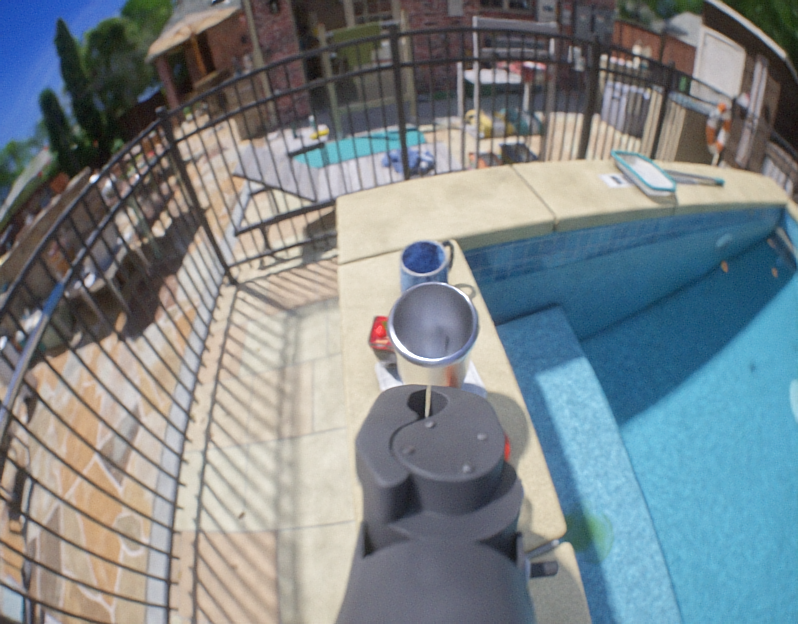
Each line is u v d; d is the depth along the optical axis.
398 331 0.403
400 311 0.392
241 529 1.195
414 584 0.063
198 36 8.729
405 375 0.378
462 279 0.630
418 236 0.737
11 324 1.977
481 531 0.084
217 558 1.107
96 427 1.588
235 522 1.215
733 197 0.766
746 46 1.471
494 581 0.063
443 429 0.122
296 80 4.438
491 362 0.505
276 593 1.021
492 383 0.482
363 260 0.712
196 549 1.127
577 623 0.251
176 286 2.430
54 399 1.809
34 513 1.084
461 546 0.073
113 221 0.999
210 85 7.677
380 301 0.623
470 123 2.181
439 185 0.877
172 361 1.882
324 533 1.174
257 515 1.235
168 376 1.803
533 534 0.337
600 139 3.279
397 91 1.621
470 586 0.060
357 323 0.596
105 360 2.006
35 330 0.515
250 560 1.107
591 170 0.878
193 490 1.314
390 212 0.817
